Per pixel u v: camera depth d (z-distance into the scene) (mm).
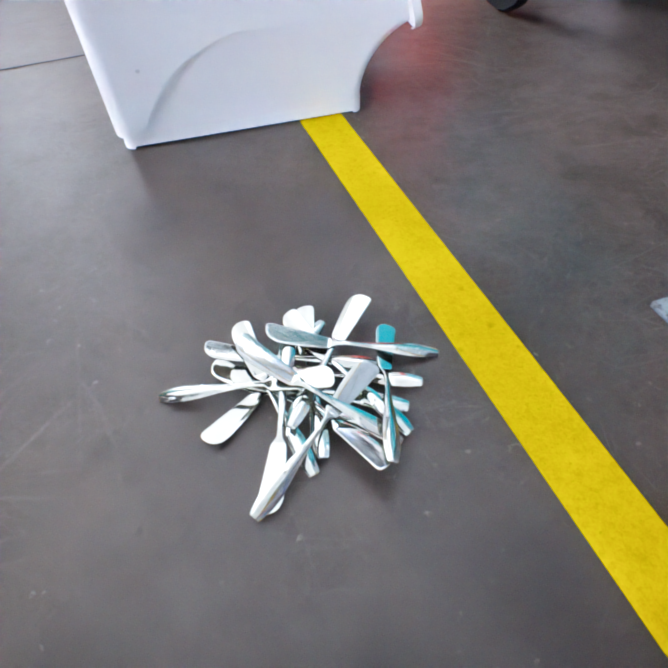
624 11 1066
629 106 842
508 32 1016
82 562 428
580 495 454
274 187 730
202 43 709
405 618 399
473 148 779
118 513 453
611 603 403
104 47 681
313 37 744
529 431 492
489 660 381
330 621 399
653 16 1049
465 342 557
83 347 564
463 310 585
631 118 821
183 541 437
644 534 433
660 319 573
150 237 671
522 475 467
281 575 419
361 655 385
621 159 755
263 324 579
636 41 983
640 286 603
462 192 715
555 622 395
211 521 447
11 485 470
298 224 681
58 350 562
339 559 426
